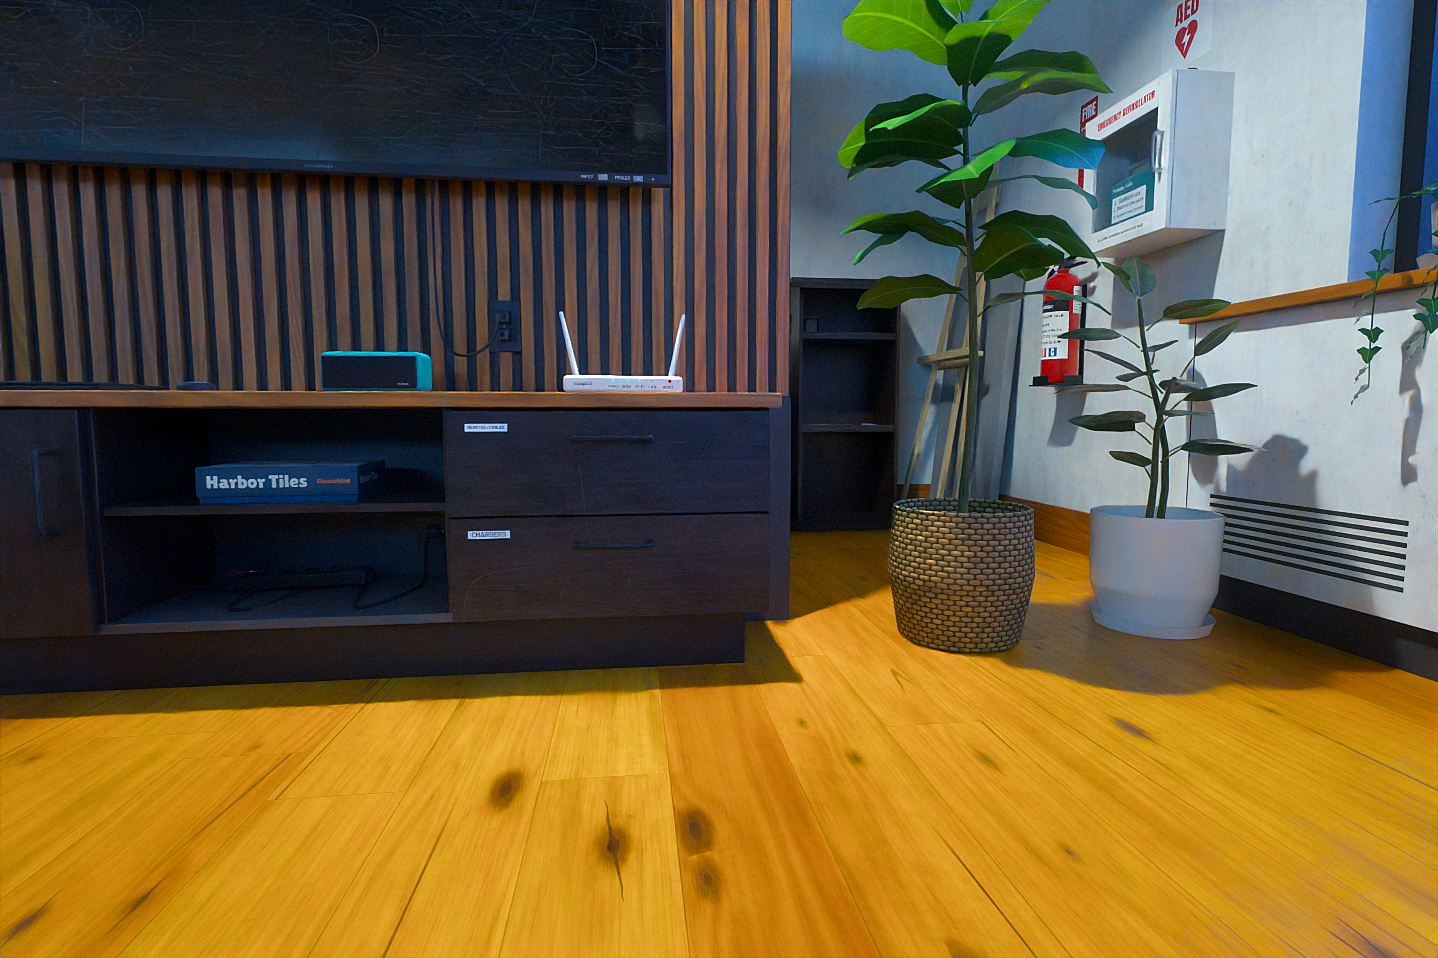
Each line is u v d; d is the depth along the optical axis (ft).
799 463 10.623
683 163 5.543
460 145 5.049
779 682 4.558
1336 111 5.601
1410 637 4.708
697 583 4.598
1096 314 8.504
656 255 5.575
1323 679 4.605
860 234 11.811
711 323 5.736
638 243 5.551
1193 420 6.415
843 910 2.460
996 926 2.383
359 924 2.394
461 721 3.980
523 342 5.504
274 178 5.254
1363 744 3.697
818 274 11.778
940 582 5.063
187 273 5.233
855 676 4.662
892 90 11.682
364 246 5.307
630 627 4.800
